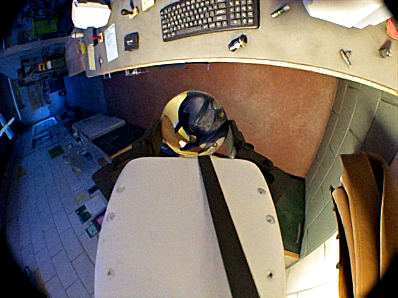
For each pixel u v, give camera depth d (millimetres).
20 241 726
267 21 296
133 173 84
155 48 522
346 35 203
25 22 2524
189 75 1537
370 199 191
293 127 1188
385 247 91
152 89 1942
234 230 52
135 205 65
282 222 894
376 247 113
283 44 305
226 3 307
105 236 51
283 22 276
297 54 298
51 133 3663
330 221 514
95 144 1919
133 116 2507
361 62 209
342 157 345
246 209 67
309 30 252
